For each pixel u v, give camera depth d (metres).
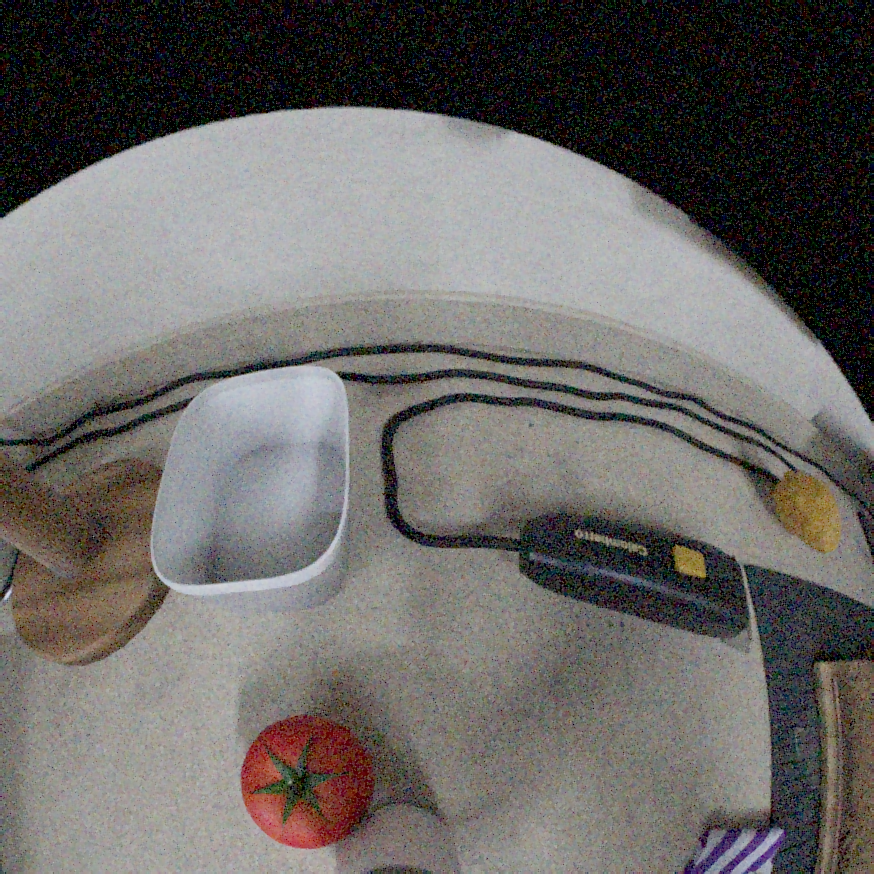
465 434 0.227
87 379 0.235
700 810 0.182
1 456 0.132
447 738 0.206
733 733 0.184
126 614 0.218
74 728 0.233
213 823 0.215
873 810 0.117
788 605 0.181
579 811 0.193
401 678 0.213
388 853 0.123
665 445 0.210
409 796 0.205
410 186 0.100
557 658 0.204
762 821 0.172
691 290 0.106
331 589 0.207
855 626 0.163
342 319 0.219
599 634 0.202
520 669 0.206
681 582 0.160
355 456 0.233
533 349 0.227
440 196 0.106
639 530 0.166
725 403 0.200
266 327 0.222
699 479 0.204
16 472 0.146
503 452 0.222
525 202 0.094
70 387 0.238
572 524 0.173
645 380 0.218
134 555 0.221
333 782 0.166
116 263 0.136
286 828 0.168
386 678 0.214
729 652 0.189
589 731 0.197
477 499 0.220
